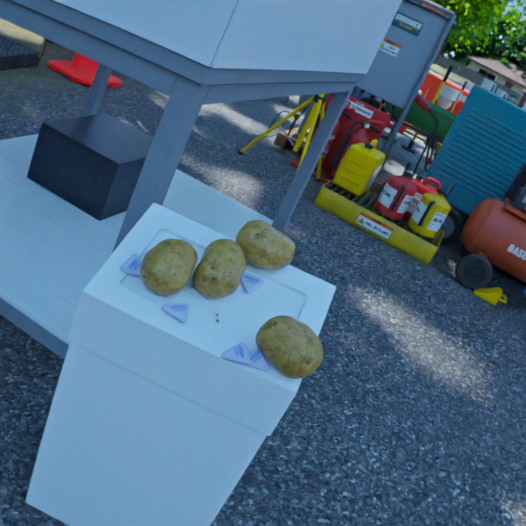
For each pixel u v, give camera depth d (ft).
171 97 3.228
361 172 10.906
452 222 11.698
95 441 3.173
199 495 3.160
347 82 6.179
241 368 2.779
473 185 11.508
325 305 3.192
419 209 10.568
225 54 3.093
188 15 3.003
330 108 6.628
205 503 3.175
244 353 2.779
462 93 25.210
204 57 3.038
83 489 3.353
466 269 10.303
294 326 2.723
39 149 5.713
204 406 2.907
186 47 3.058
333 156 12.930
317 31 4.220
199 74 3.096
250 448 2.957
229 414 2.893
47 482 3.406
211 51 3.015
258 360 2.799
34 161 5.776
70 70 12.378
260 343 2.766
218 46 3.017
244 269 3.045
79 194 5.675
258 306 3.089
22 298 4.194
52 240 5.042
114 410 3.054
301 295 3.226
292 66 4.162
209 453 3.026
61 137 5.575
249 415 2.871
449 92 23.931
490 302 10.191
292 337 2.698
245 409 2.862
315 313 3.134
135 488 3.248
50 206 5.547
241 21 3.034
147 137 6.376
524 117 10.786
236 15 2.943
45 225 5.210
